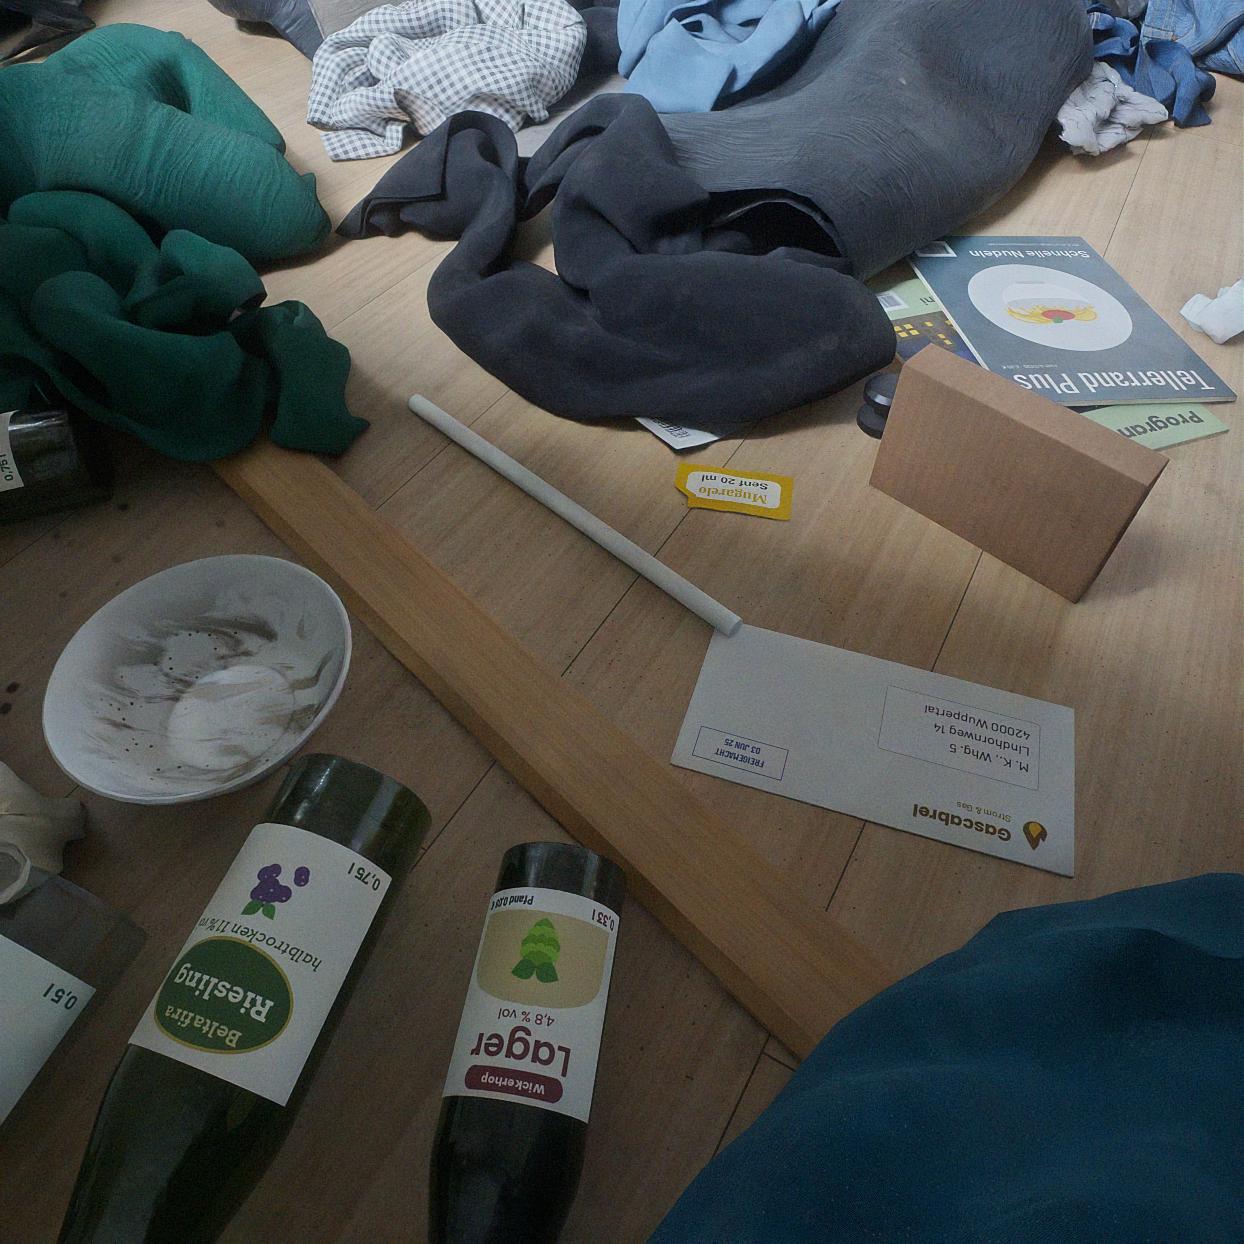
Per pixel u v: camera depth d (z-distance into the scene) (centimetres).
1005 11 94.7
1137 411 67.9
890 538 59.1
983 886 43.2
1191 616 54.8
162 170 71.2
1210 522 60.5
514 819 45.6
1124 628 54.1
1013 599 55.6
